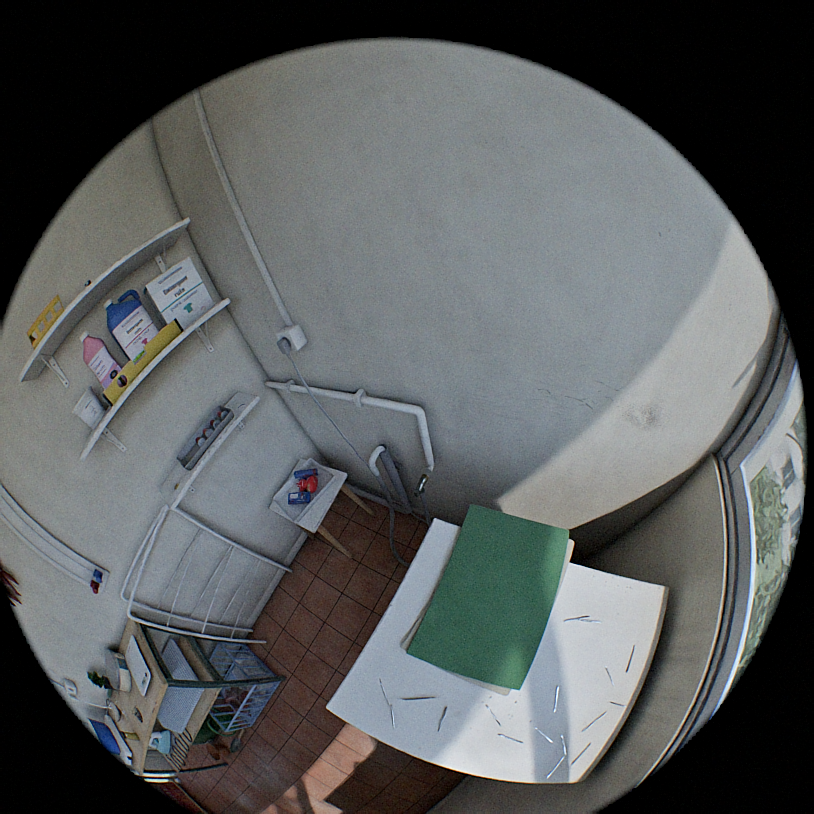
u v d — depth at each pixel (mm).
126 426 511
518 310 356
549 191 169
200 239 460
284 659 1027
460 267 344
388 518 1459
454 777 452
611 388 354
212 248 486
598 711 174
